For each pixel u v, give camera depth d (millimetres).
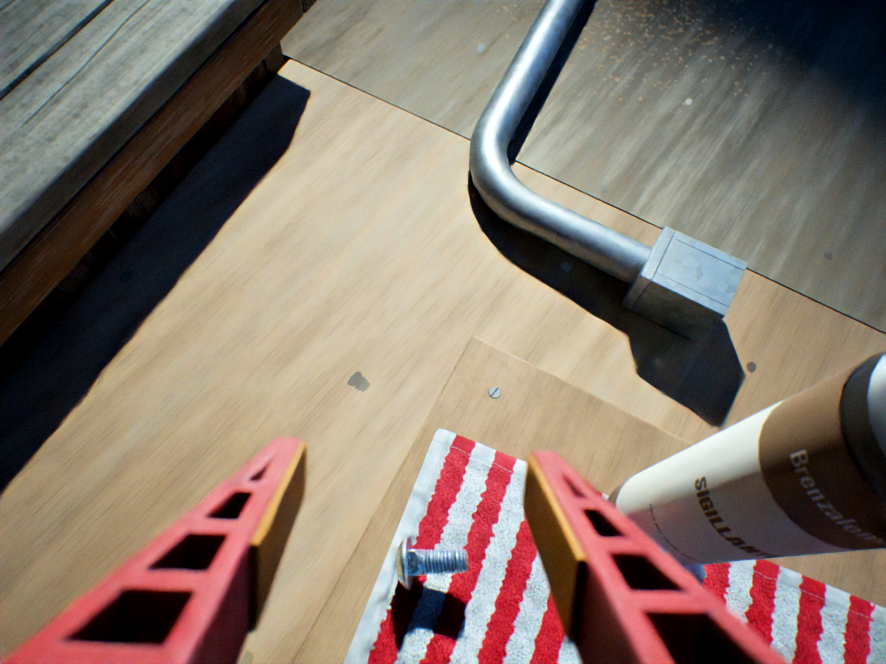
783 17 568
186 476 360
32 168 319
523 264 437
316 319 408
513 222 432
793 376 417
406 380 395
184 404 378
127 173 364
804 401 177
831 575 338
